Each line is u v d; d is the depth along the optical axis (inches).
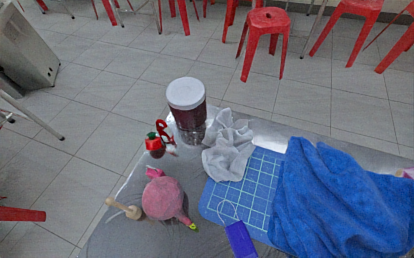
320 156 14.32
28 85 62.83
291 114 54.54
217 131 16.10
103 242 12.80
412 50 68.26
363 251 10.86
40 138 53.94
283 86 61.06
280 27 49.89
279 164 15.24
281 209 12.25
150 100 60.34
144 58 73.21
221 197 14.00
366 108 54.47
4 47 52.48
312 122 52.70
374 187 12.75
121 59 73.54
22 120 58.11
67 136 53.88
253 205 13.58
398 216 11.90
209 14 90.73
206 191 14.30
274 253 12.00
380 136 49.12
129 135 53.06
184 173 15.31
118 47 78.39
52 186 45.67
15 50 53.78
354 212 11.93
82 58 75.15
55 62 70.00
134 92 62.76
